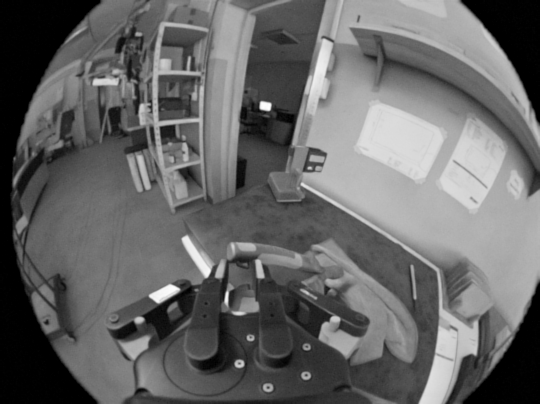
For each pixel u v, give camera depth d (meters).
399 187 0.497
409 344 0.154
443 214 0.400
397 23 0.173
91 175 1.598
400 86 0.362
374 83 0.412
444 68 0.188
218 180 1.620
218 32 0.751
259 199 0.433
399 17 0.210
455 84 0.213
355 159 0.580
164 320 0.057
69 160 1.741
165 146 1.440
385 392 0.094
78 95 1.381
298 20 1.443
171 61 0.820
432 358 0.118
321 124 0.618
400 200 0.509
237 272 0.246
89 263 0.711
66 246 0.640
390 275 0.290
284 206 0.430
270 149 3.999
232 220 0.345
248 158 3.172
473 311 0.197
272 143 4.573
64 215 0.839
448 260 0.409
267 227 0.350
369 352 0.153
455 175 0.336
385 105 0.426
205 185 1.661
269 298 0.073
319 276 0.179
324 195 0.714
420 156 0.409
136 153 1.440
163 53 0.871
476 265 0.307
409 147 0.426
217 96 1.102
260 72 4.617
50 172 1.135
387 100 0.414
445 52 0.127
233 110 1.254
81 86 1.307
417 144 0.402
